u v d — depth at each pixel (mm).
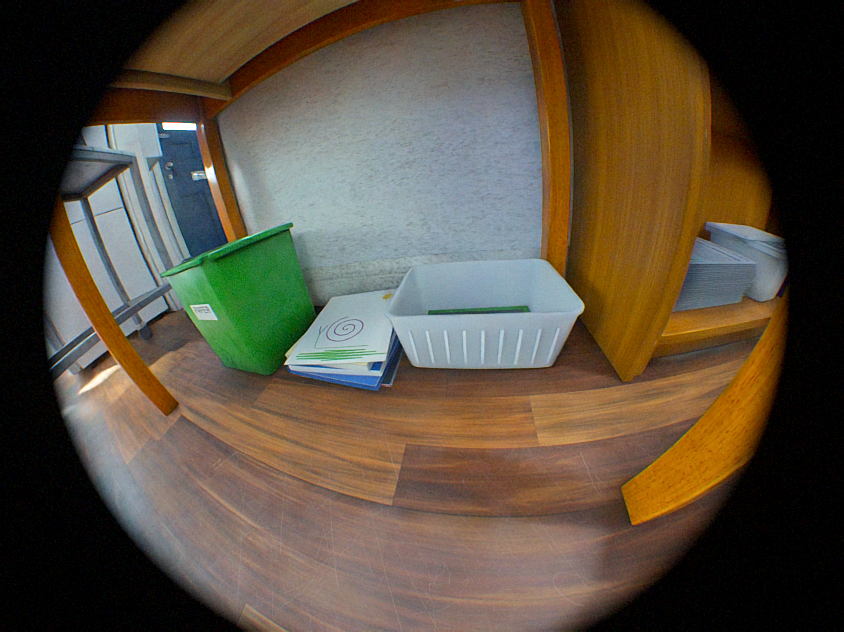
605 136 219
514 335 274
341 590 102
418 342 316
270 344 380
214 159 400
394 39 291
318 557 128
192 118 318
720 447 51
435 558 127
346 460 227
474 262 426
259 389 348
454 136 380
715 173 235
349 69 333
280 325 411
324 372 347
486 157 389
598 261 305
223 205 452
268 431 267
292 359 348
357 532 152
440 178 427
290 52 269
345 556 131
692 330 188
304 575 110
